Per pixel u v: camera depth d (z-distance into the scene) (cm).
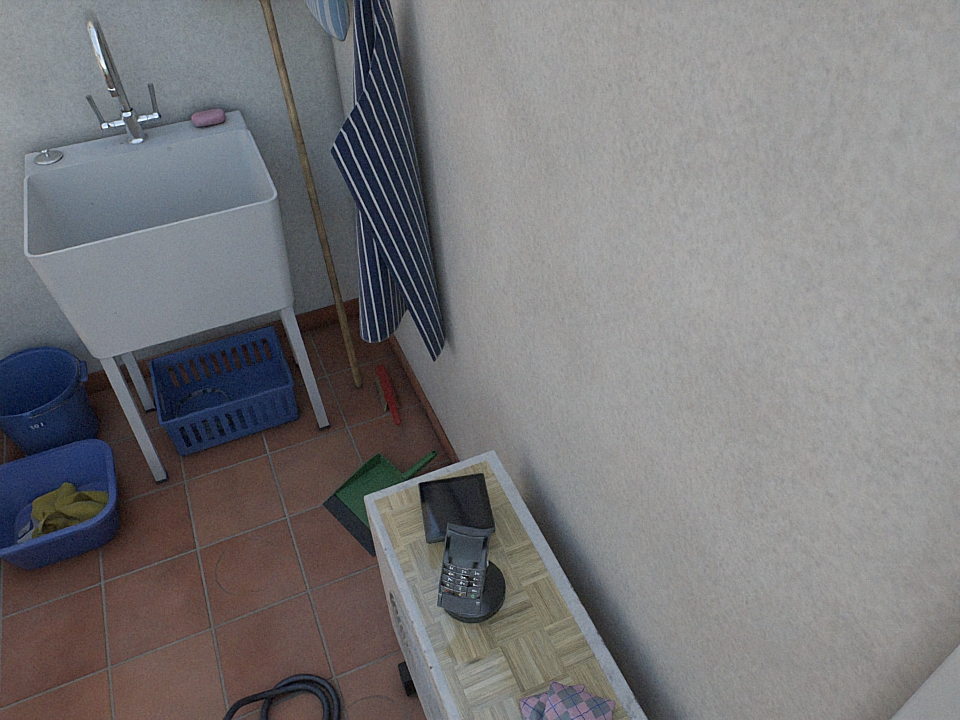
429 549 138.9
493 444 179.0
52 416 220.2
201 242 179.1
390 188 154.7
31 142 198.1
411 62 149.7
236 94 211.1
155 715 179.8
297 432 240.7
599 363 109.2
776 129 62.5
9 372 231.9
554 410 132.7
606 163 90.2
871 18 51.2
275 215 182.8
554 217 108.6
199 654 190.1
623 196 88.8
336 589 201.8
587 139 92.8
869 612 69.9
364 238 169.5
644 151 81.8
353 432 240.2
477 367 171.8
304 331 273.9
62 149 198.7
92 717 179.9
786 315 68.3
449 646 125.8
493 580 130.2
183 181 206.5
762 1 59.8
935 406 55.9
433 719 144.4
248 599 200.4
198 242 178.8
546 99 99.8
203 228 176.8
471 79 122.6
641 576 118.3
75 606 200.2
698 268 78.9
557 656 124.2
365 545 210.8
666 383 92.6
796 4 56.8
